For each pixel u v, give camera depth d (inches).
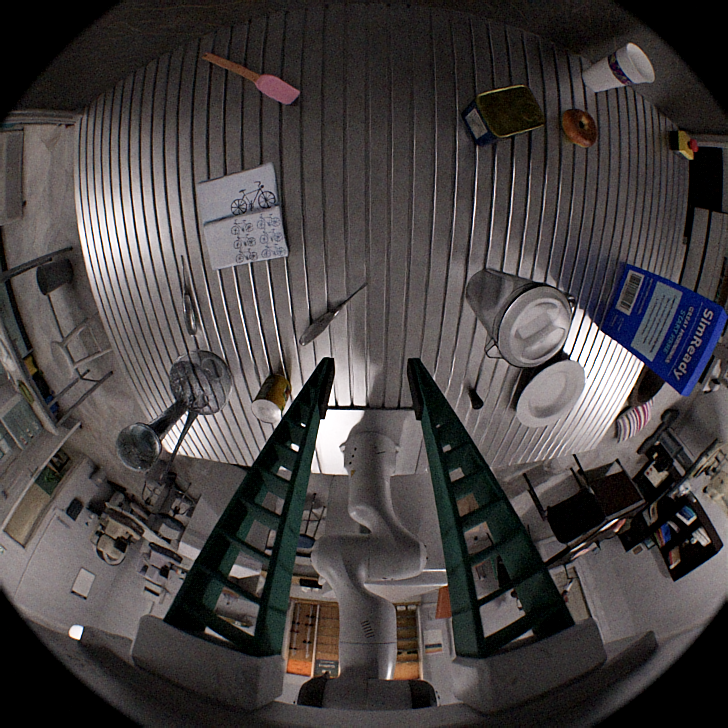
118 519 54.75
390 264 19.33
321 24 8.70
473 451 2.60
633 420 62.24
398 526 19.32
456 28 8.49
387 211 17.62
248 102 12.27
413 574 16.19
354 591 14.00
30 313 46.99
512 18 6.36
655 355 14.08
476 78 11.08
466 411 27.00
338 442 29.07
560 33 5.77
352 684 6.91
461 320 21.59
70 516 68.06
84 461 93.40
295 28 8.74
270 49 9.74
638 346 16.17
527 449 31.06
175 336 22.60
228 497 65.64
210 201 15.90
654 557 63.90
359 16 8.32
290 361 23.94
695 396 66.53
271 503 73.73
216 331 22.33
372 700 5.63
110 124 10.32
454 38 9.13
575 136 11.63
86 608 44.98
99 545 43.35
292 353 23.49
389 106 13.30
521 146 13.71
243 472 75.60
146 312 21.11
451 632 88.74
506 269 19.07
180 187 15.63
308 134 14.12
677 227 13.79
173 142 13.09
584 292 19.51
